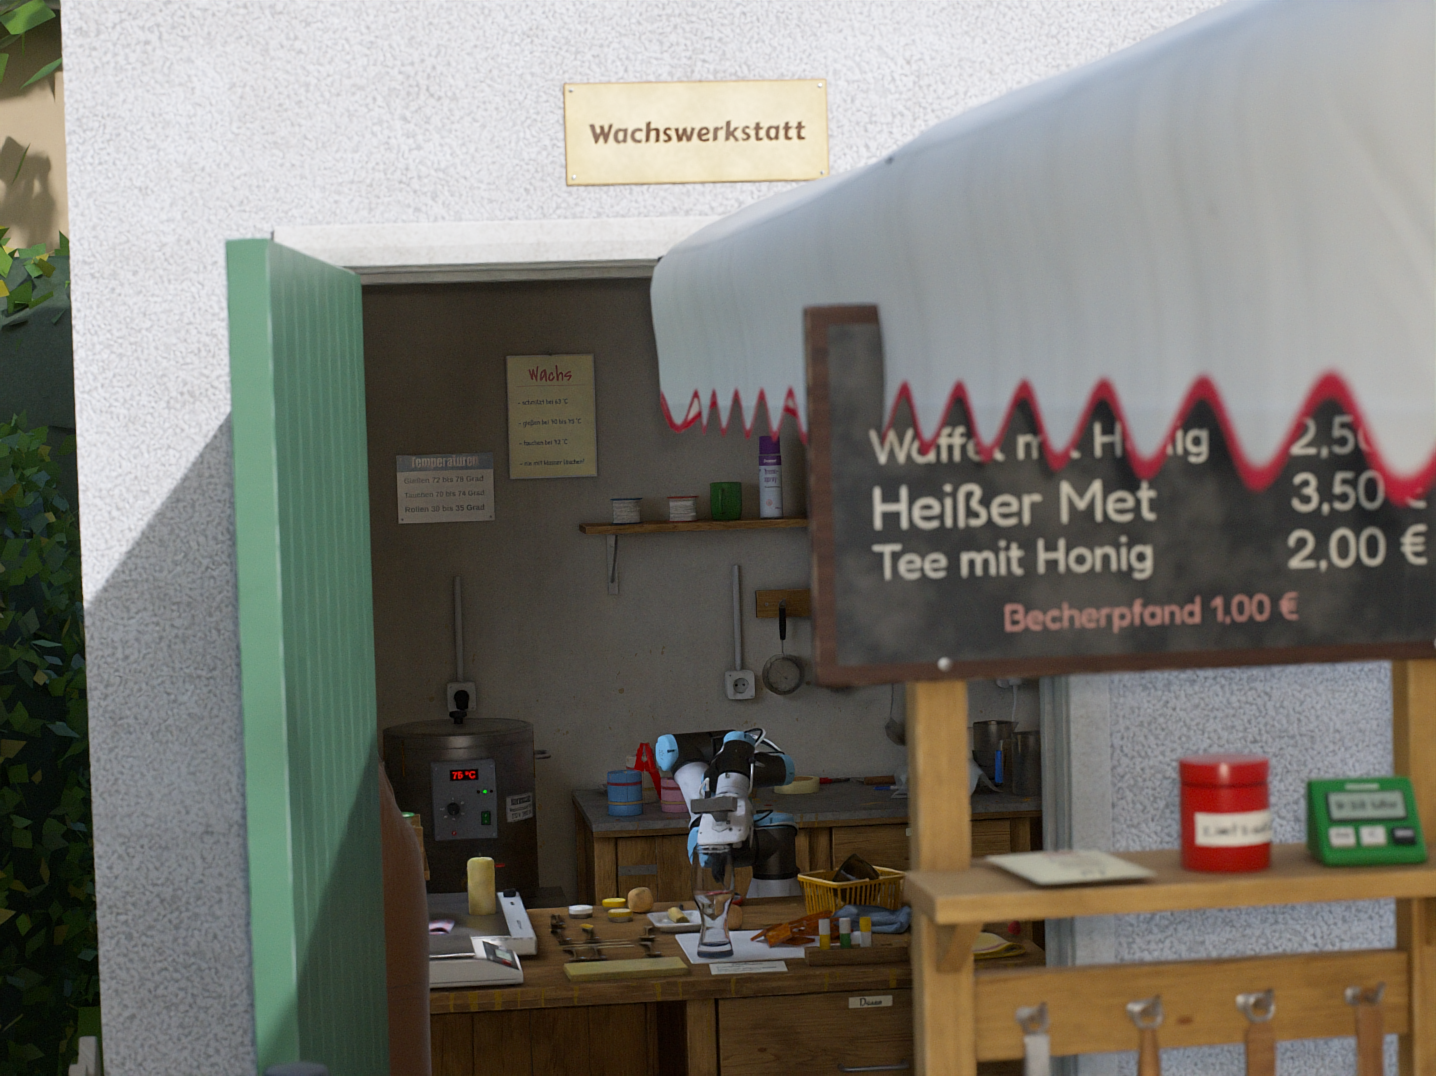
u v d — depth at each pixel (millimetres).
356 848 3358
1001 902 1974
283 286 2839
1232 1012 2121
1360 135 1063
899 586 2053
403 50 3625
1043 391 1594
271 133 3609
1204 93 1248
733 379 2835
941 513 2055
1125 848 3783
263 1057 2767
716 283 2831
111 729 3616
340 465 3313
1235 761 2030
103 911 3624
